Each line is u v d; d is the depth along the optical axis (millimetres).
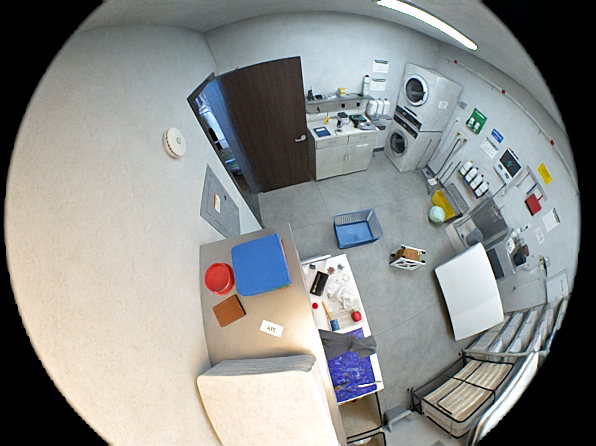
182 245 512
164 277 378
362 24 990
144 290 288
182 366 284
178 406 176
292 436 179
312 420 206
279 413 224
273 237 543
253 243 541
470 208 1840
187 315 413
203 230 692
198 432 150
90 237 168
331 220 2487
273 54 1336
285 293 502
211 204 830
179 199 552
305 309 470
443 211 1991
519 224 827
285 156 2303
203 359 380
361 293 1921
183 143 567
